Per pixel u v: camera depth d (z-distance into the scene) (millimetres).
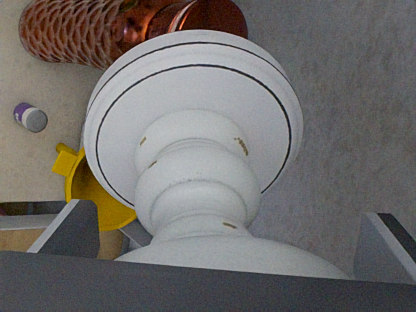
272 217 434
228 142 222
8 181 585
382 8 329
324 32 377
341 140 366
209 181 196
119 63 239
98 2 381
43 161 592
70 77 567
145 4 314
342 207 366
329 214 377
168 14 298
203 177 196
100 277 89
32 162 587
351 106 357
